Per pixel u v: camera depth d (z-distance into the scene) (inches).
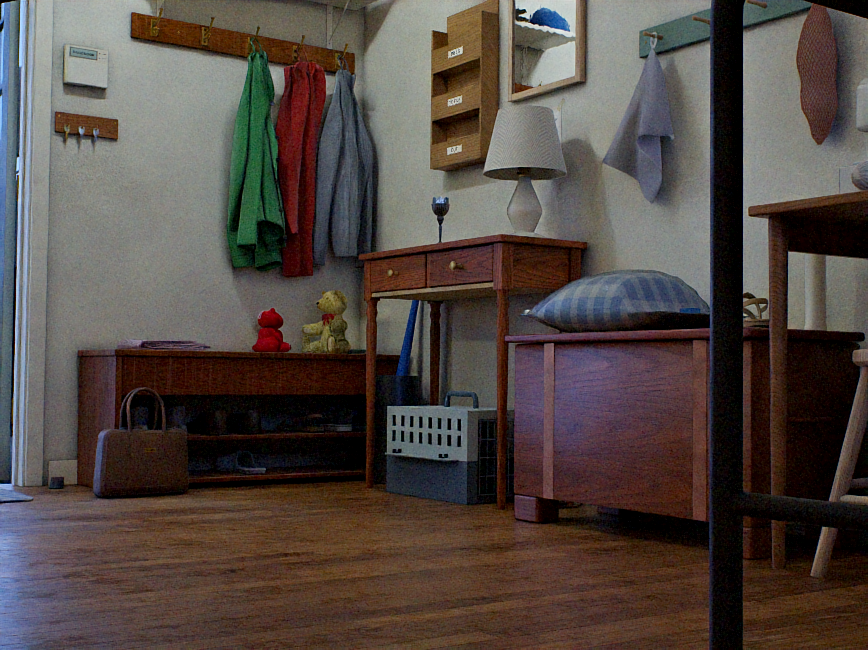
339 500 144.90
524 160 140.64
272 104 176.67
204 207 173.65
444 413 145.76
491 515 131.22
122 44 167.24
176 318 170.77
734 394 34.97
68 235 162.24
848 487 92.69
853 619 76.93
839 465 92.95
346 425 170.97
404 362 171.31
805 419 103.80
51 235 160.93
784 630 73.38
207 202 173.94
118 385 150.80
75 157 163.06
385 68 184.26
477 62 161.81
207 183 174.01
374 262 160.18
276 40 180.22
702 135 130.28
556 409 122.35
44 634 70.12
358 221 182.18
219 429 159.36
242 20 177.87
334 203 180.75
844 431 108.69
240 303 176.53
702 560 100.83
